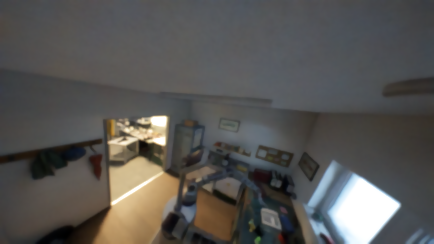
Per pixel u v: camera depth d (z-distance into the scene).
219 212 1.778
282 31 0.103
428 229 0.500
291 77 0.228
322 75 0.197
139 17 0.107
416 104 0.338
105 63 0.293
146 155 3.248
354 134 0.926
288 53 0.139
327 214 1.073
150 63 0.247
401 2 0.067
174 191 2.083
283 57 0.150
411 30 0.086
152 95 1.752
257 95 0.564
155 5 0.091
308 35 0.104
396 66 0.139
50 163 1.025
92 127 1.217
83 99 1.097
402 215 0.599
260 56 0.155
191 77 0.337
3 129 0.790
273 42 0.121
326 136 1.270
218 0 0.080
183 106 2.517
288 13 0.084
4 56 0.356
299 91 0.352
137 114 1.624
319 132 1.431
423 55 0.113
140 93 1.576
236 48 0.142
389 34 0.092
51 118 0.960
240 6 0.083
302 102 0.632
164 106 2.029
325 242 0.880
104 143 1.360
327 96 0.378
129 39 0.152
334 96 0.364
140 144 3.334
